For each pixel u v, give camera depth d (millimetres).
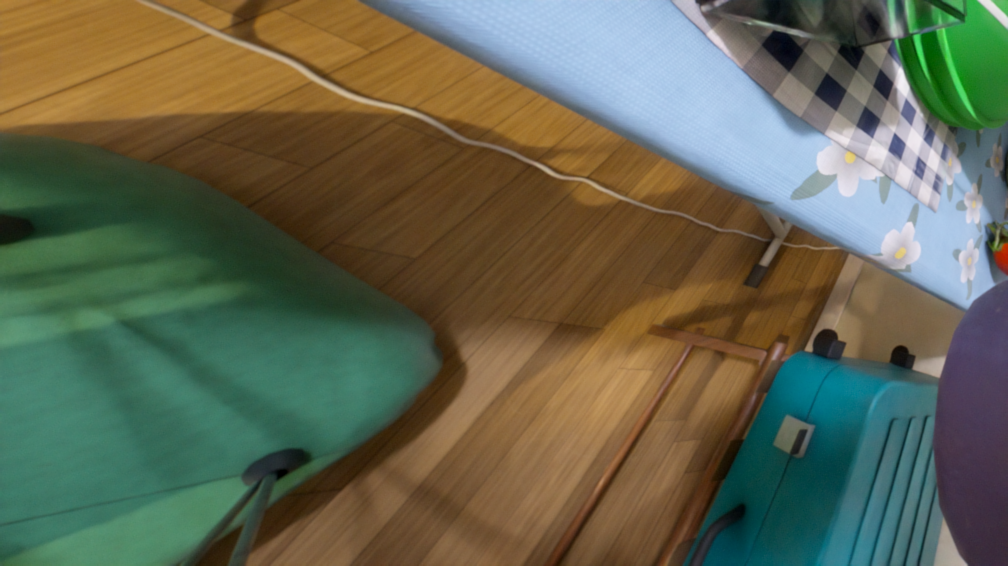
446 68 517
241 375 325
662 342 750
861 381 490
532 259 588
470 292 532
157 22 362
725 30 123
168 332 301
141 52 356
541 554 590
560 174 619
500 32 81
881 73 203
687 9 113
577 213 638
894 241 213
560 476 612
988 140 365
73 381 273
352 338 376
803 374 521
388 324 405
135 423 290
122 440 286
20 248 261
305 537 422
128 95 351
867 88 192
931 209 253
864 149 189
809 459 442
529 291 584
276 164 412
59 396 270
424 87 500
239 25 396
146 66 358
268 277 342
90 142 338
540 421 592
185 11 373
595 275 657
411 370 411
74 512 273
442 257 511
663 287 754
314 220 430
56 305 270
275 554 407
